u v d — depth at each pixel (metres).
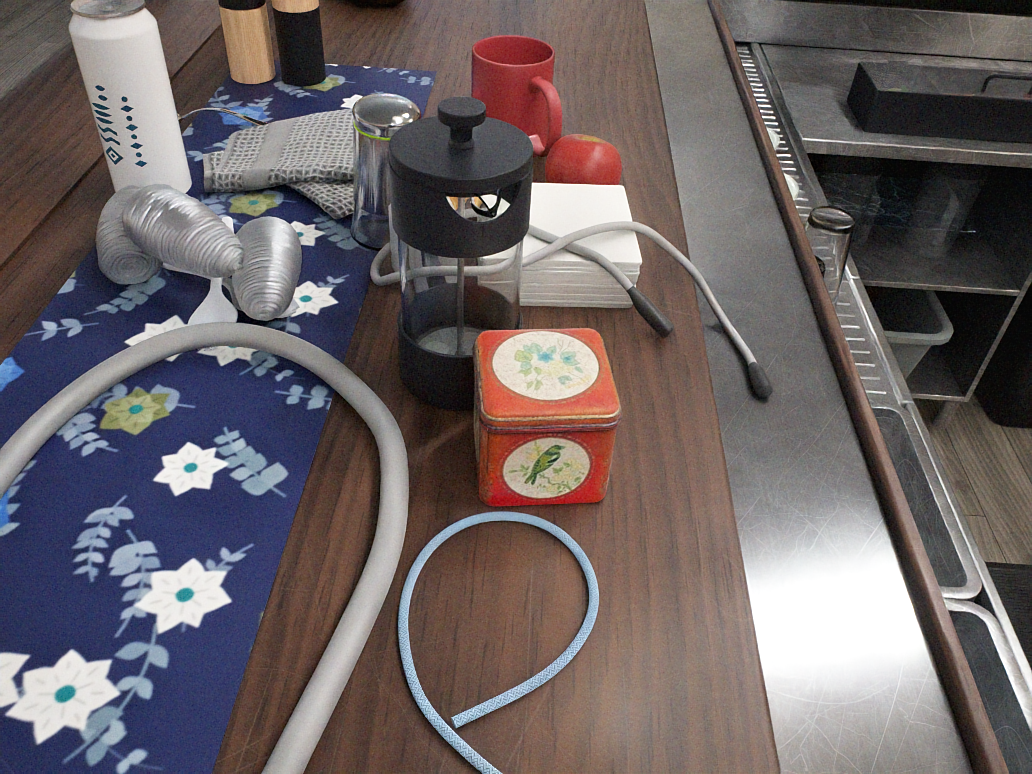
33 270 0.695
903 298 2.202
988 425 2.214
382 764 0.408
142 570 0.482
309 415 0.581
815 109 1.777
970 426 2.208
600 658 0.456
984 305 2.024
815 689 0.479
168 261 0.630
